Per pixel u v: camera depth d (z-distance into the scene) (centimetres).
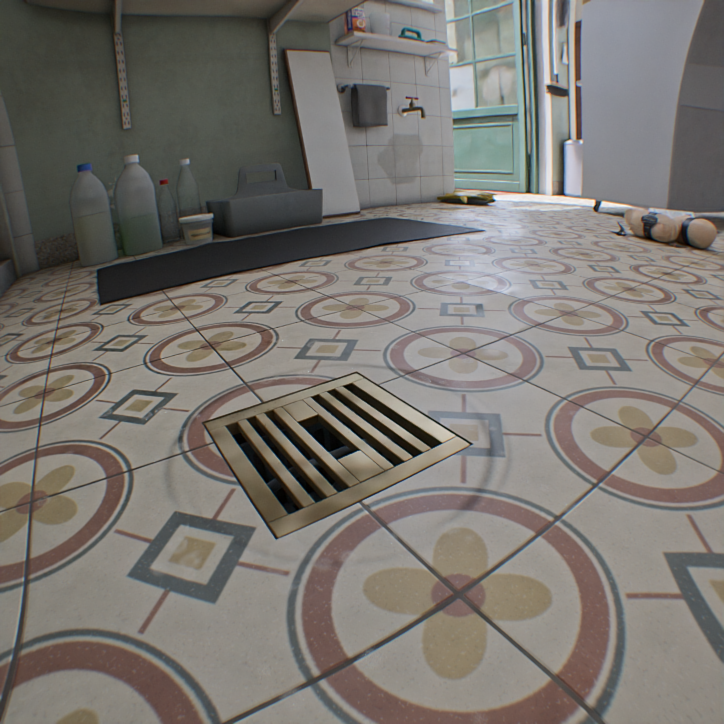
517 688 13.9
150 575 20.3
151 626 17.4
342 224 140.9
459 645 16.2
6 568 19.8
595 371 38.0
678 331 45.4
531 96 242.0
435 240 105.4
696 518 20.1
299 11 134.4
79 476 28.1
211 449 31.1
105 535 22.9
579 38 426.7
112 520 24.1
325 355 45.4
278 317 57.8
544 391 35.5
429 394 36.7
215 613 18.3
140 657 15.8
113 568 20.6
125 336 55.7
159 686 14.6
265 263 90.0
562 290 62.3
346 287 69.2
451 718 13.1
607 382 35.9
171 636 17.0
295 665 15.8
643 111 131.7
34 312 74.3
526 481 25.6
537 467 26.7
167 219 149.2
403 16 167.6
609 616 16.0
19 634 16.3
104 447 31.6
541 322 50.4
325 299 63.9
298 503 26.1
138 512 24.9
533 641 15.7
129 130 130.9
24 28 103.5
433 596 18.8
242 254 101.7
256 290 71.6
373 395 37.3
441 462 28.3
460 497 25.0
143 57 123.5
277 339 50.5
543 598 17.7
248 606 18.8
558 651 15.0
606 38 135.8
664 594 16.4
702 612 15.3
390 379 39.6
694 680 13.2
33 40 105.3
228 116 147.8
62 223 129.2
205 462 29.7
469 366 41.0
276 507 25.4
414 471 27.7
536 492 24.6
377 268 80.2
